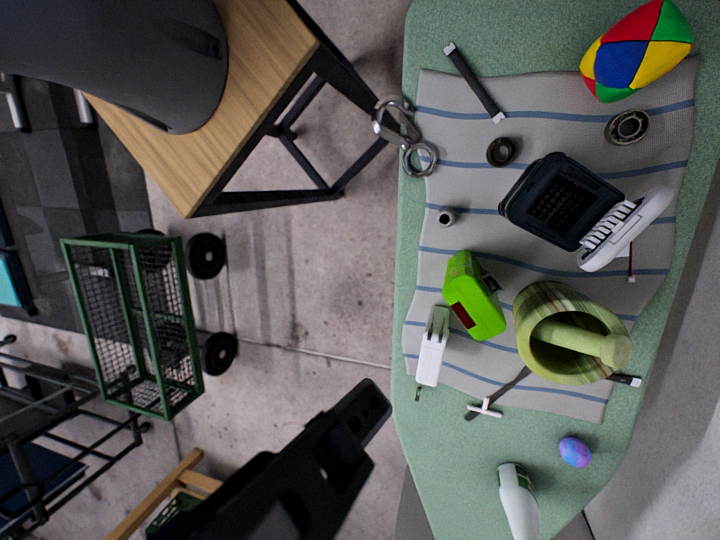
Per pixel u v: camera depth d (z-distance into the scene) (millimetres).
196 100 476
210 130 521
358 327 1515
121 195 1803
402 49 1146
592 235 275
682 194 332
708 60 301
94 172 1825
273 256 1570
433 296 448
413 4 367
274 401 1837
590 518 744
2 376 2625
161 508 2600
